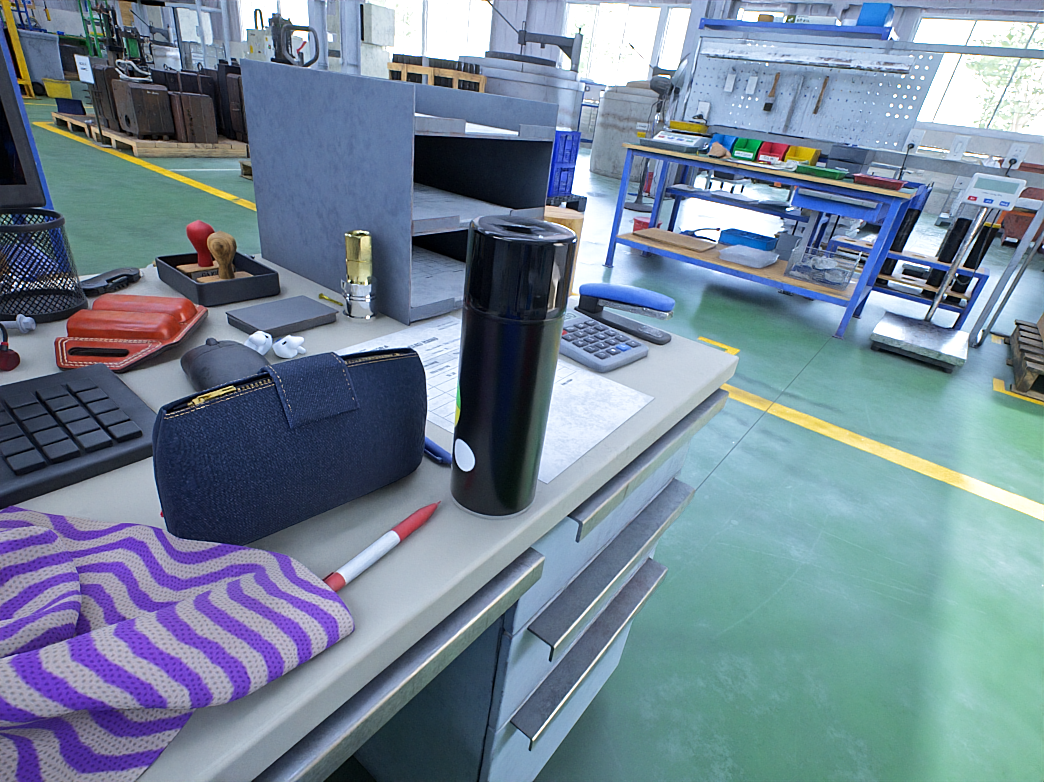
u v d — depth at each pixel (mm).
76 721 233
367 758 893
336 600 296
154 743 238
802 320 3466
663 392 607
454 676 628
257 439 301
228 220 3808
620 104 8715
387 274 670
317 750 278
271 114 707
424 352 617
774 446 2031
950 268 3288
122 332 518
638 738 1020
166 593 303
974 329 3390
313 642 277
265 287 693
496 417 350
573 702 865
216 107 6246
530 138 720
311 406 318
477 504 386
